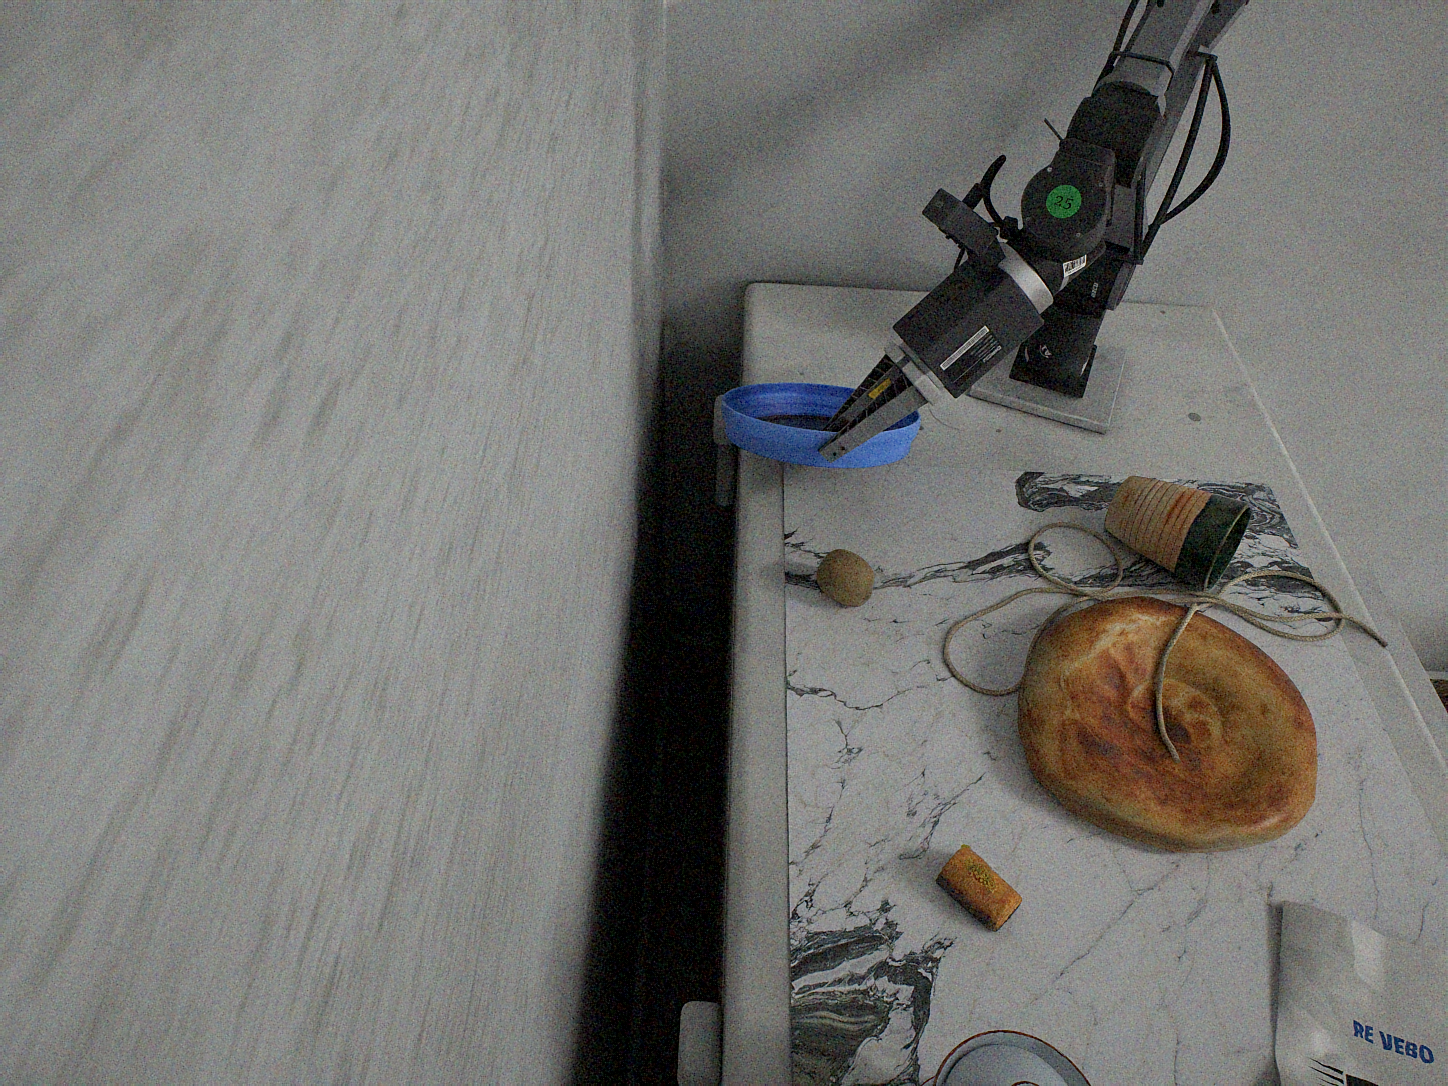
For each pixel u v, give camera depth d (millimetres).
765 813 732
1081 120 755
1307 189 1145
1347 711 814
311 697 202
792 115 1097
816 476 970
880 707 797
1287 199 1154
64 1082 128
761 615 855
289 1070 200
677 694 1817
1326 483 1479
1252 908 699
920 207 1173
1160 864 718
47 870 123
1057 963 668
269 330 175
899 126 1103
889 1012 642
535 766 477
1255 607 884
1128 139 742
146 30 134
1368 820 749
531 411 422
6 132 110
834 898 691
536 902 500
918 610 865
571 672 586
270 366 176
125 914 140
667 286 1261
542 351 441
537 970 514
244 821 175
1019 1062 543
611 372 719
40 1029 123
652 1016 1447
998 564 904
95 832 132
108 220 128
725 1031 641
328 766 213
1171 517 864
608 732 831
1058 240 706
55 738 123
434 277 272
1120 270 953
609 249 670
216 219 155
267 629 180
